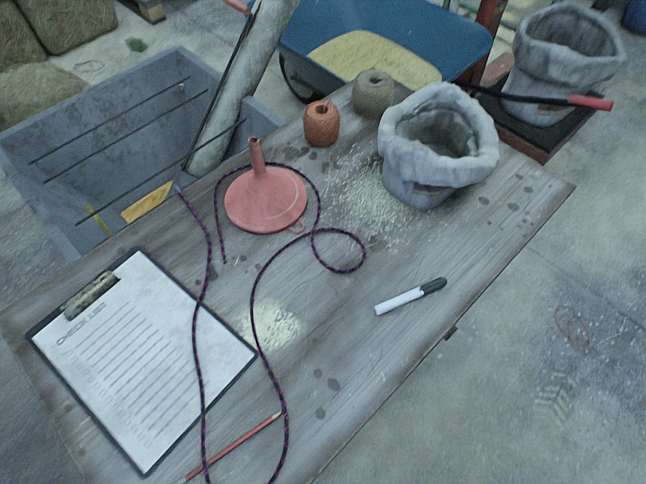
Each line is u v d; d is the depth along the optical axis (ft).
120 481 1.823
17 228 5.767
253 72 4.087
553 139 6.021
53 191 3.909
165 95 4.736
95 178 4.561
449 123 2.628
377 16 5.849
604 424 4.323
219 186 2.729
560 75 5.395
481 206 2.616
